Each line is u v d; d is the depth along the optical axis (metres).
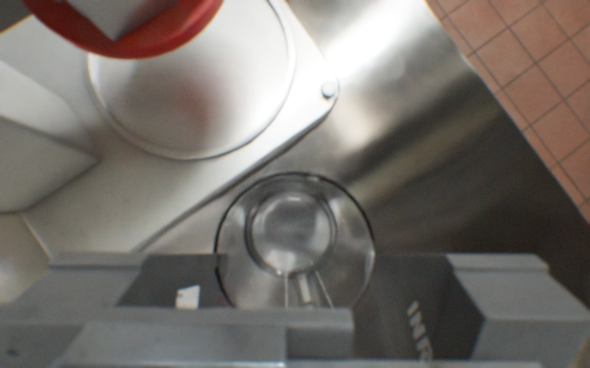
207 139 0.220
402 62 0.249
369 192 0.239
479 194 0.244
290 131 0.223
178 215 0.215
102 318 0.057
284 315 0.058
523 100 1.211
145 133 0.218
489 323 0.062
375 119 0.244
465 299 0.069
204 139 0.219
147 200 0.214
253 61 0.226
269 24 0.228
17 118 0.137
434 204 0.241
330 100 0.225
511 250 0.242
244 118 0.222
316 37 0.246
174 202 0.215
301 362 0.054
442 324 0.080
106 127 0.216
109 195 0.213
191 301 0.109
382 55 0.248
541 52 1.231
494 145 0.248
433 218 0.240
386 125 0.244
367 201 0.239
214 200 0.232
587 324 0.062
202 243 0.230
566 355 0.067
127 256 0.077
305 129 0.226
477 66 1.211
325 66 0.228
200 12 0.123
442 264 0.080
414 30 0.251
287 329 0.056
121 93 0.219
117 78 0.219
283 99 0.220
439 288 0.081
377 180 0.240
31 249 0.223
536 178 0.247
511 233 0.243
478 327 0.064
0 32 0.233
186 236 0.229
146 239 0.213
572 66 1.234
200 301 0.120
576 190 1.196
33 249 0.223
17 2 0.235
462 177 0.244
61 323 0.056
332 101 0.227
